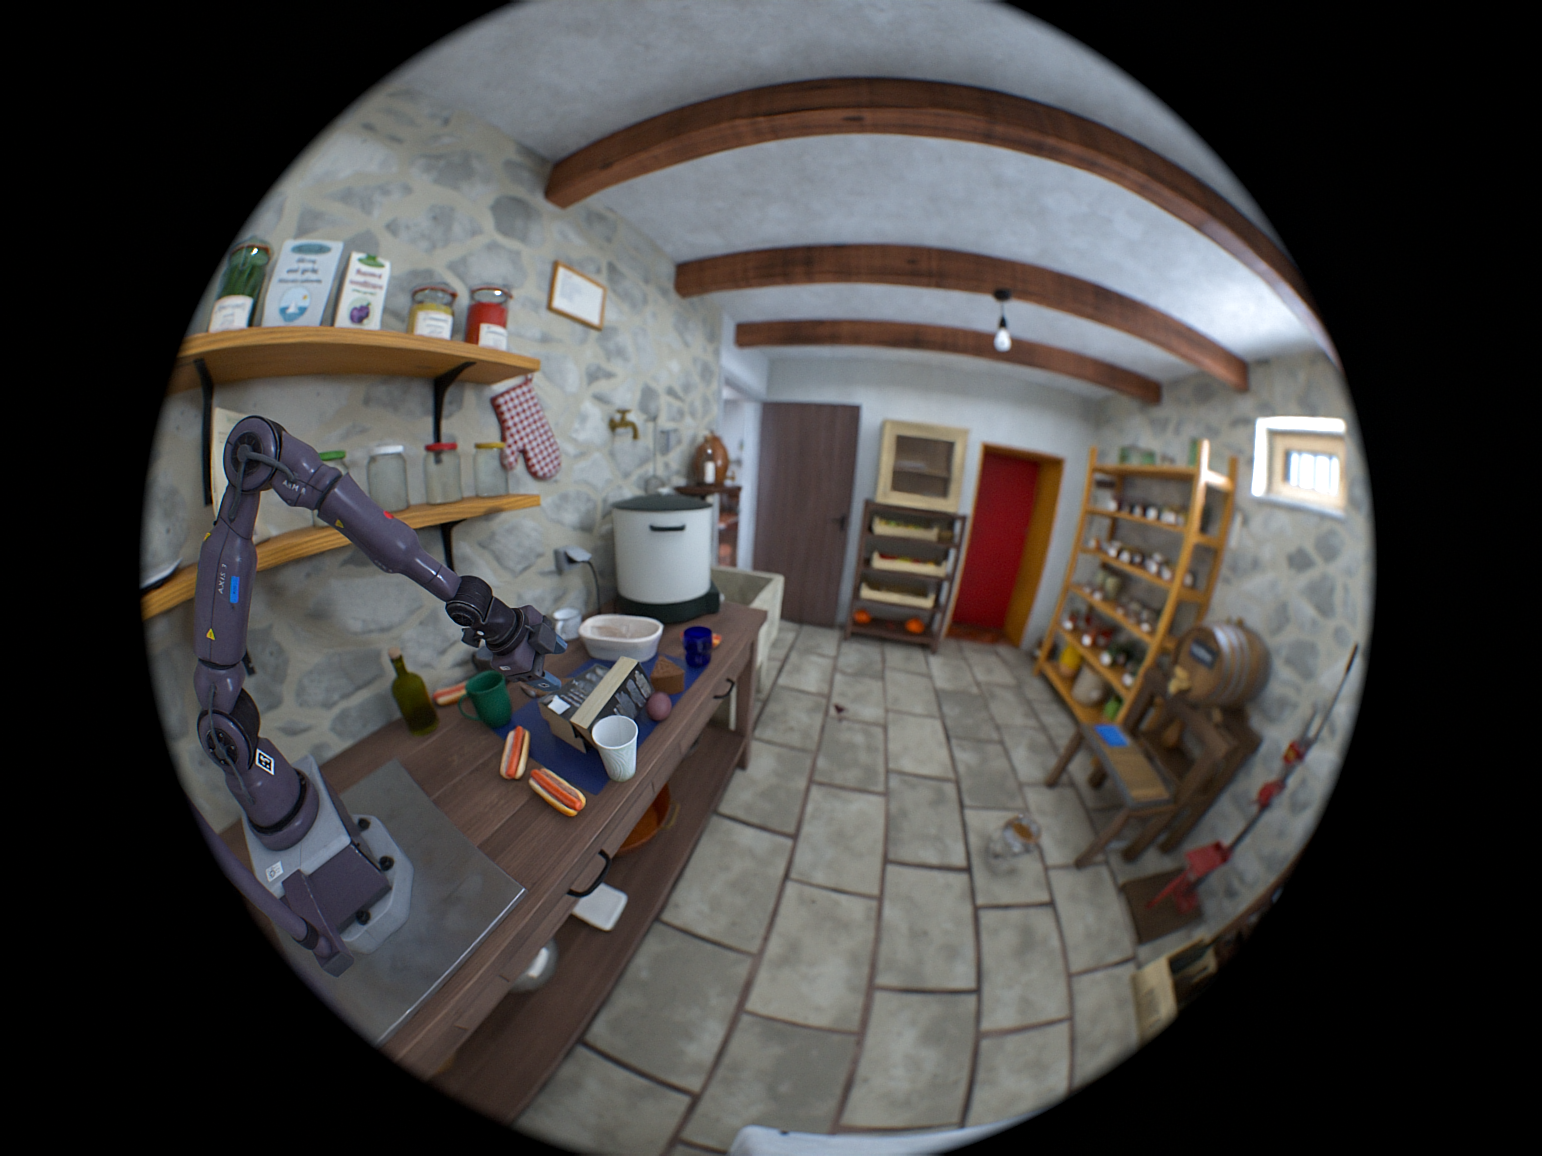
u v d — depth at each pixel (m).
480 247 0.485
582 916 0.576
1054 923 0.592
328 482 0.171
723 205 0.848
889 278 1.055
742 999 0.548
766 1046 0.391
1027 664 2.467
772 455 2.817
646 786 0.564
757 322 1.945
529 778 0.493
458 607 0.305
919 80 0.235
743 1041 0.406
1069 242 0.606
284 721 0.243
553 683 0.432
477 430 0.673
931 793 1.351
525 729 0.606
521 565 0.886
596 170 0.505
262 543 0.201
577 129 0.404
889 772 1.504
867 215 0.837
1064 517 2.323
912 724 1.850
